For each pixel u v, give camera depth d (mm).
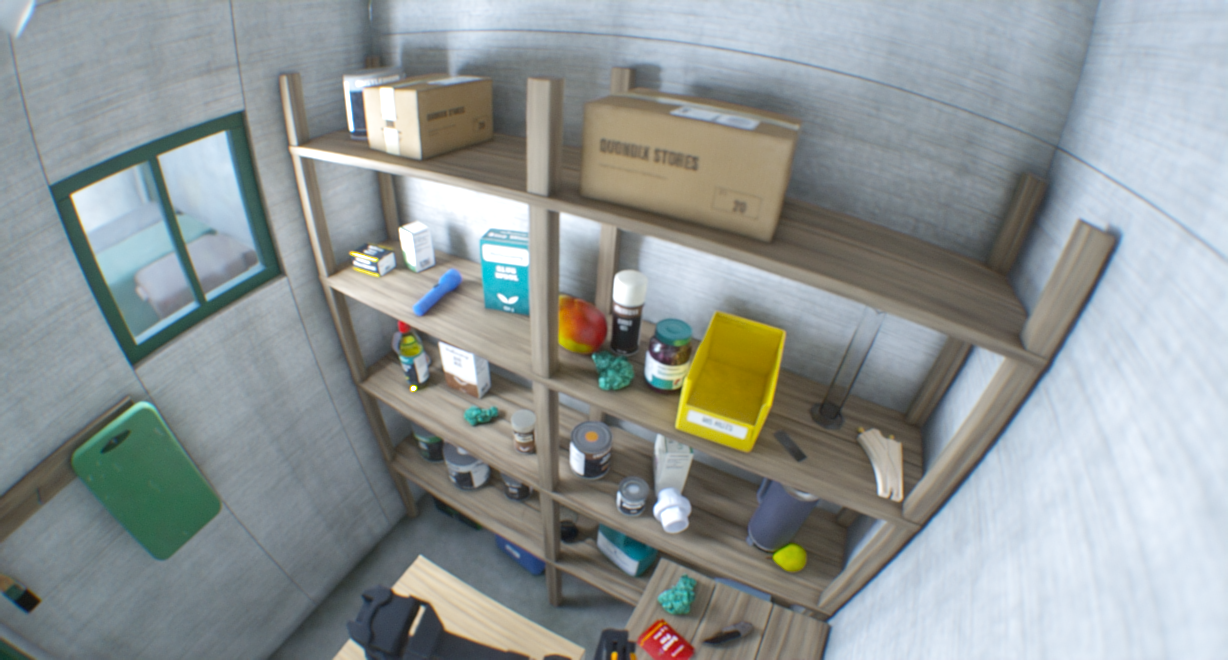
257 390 1120
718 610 956
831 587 921
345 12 961
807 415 907
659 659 859
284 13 818
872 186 749
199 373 937
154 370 817
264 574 1254
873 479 777
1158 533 208
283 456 1258
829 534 1110
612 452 1306
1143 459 256
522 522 1546
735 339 974
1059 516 355
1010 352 489
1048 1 439
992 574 437
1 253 431
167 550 832
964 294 582
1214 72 186
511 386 1488
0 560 445
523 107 992
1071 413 397
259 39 795
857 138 720
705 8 718
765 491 1114
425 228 1202
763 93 757
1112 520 271
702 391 940
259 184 965
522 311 1109
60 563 596
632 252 1065
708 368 999
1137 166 331
